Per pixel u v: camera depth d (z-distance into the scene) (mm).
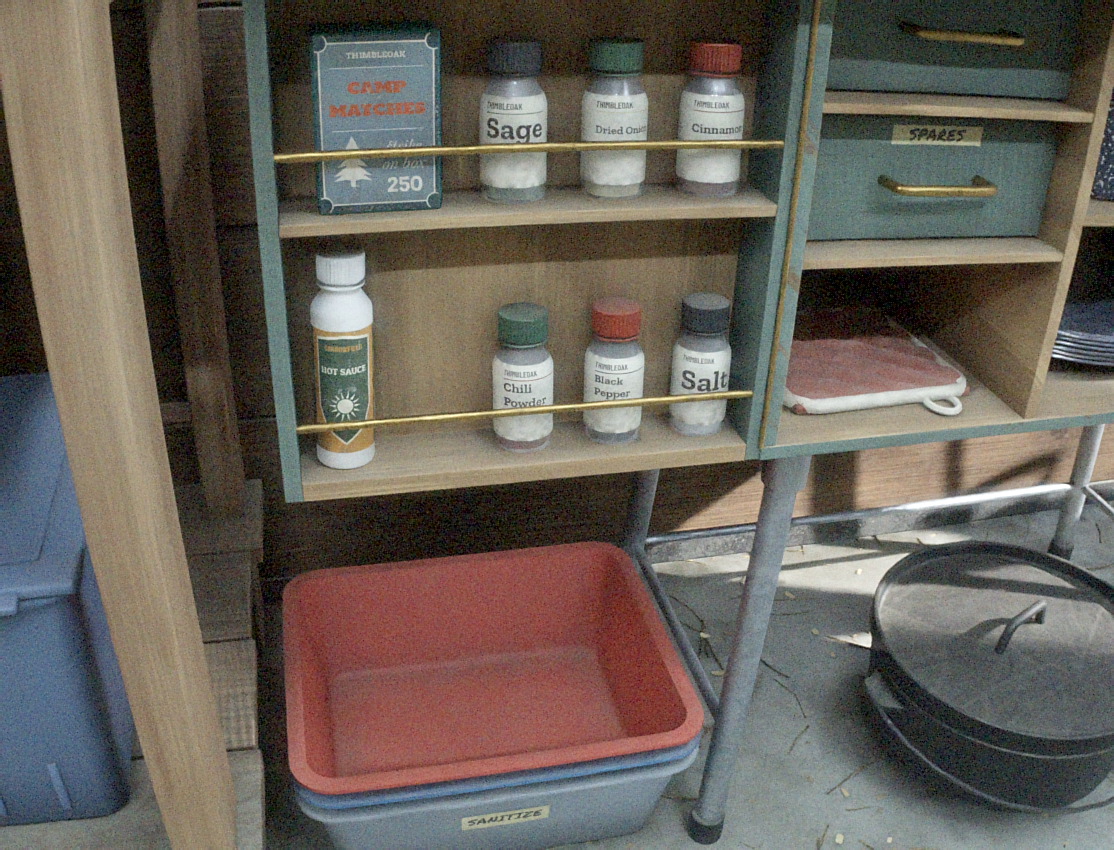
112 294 486
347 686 1106
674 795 1042
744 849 982
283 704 1132
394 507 1254
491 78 649
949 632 1043
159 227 1029
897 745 1024
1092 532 1474
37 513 678
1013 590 1106
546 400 726
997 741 914
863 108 658
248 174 1026
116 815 744
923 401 829
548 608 1151
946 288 912
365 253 686
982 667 995
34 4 412
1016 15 681
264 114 575
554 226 707
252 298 1090
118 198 513
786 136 654
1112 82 687
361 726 1056
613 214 654
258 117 575
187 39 858
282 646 1215
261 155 586
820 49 629
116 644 579
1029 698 957
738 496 1366
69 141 444
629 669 1067
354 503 1239
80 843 717
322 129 600
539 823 940
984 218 756
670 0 649
